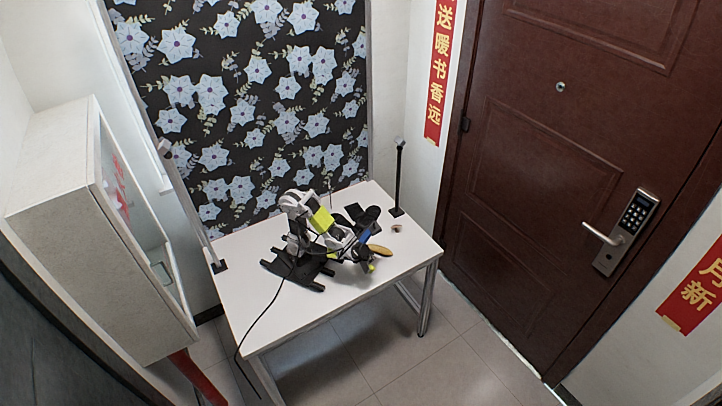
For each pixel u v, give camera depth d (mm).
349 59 1465
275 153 1535
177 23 1060
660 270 1125
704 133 875
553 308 1639
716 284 969
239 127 1380
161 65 1105
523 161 1474
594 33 1036
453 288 2331
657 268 1121
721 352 1001
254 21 1184
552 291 1602
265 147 1492
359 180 1909
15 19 907
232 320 1331
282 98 1407
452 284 2349
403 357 2000
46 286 764
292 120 1487
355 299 1407
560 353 1702
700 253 989
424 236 1635
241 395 1841
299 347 2046
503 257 1811
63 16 998
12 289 636
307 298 1402
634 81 991
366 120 1698
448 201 2043
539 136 1363
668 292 1122
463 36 1479
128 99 1346
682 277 1063
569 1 1057
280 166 1588
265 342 1268
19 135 919
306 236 1402
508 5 1252
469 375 1919
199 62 1165
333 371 1944
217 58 1190
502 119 1485
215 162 1409
